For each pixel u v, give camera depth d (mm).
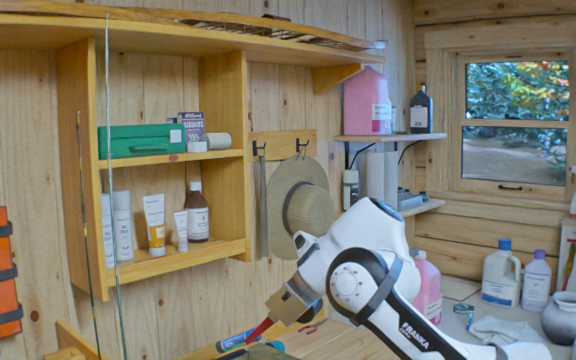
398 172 2319
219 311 1577
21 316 1024
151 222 1252
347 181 1916
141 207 1343
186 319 1482
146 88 1325
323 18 1842
